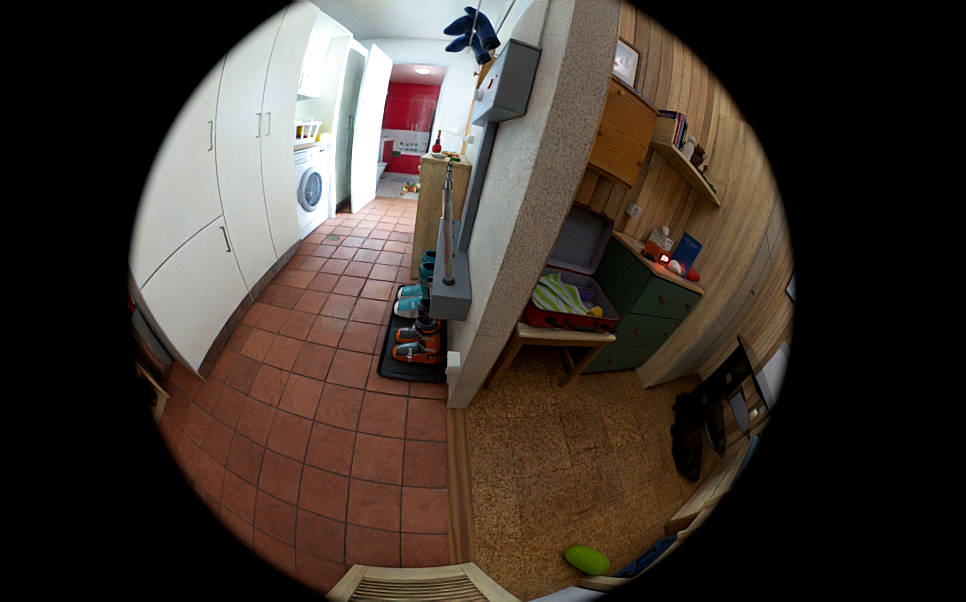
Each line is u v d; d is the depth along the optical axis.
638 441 0.816
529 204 0.363
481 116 0.518
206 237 0.549
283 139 0.925
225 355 0.711
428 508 0.546
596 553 0.294
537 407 0.982
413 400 0.910
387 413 0.831
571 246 0.980
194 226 0.447
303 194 1.466
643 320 0.843
